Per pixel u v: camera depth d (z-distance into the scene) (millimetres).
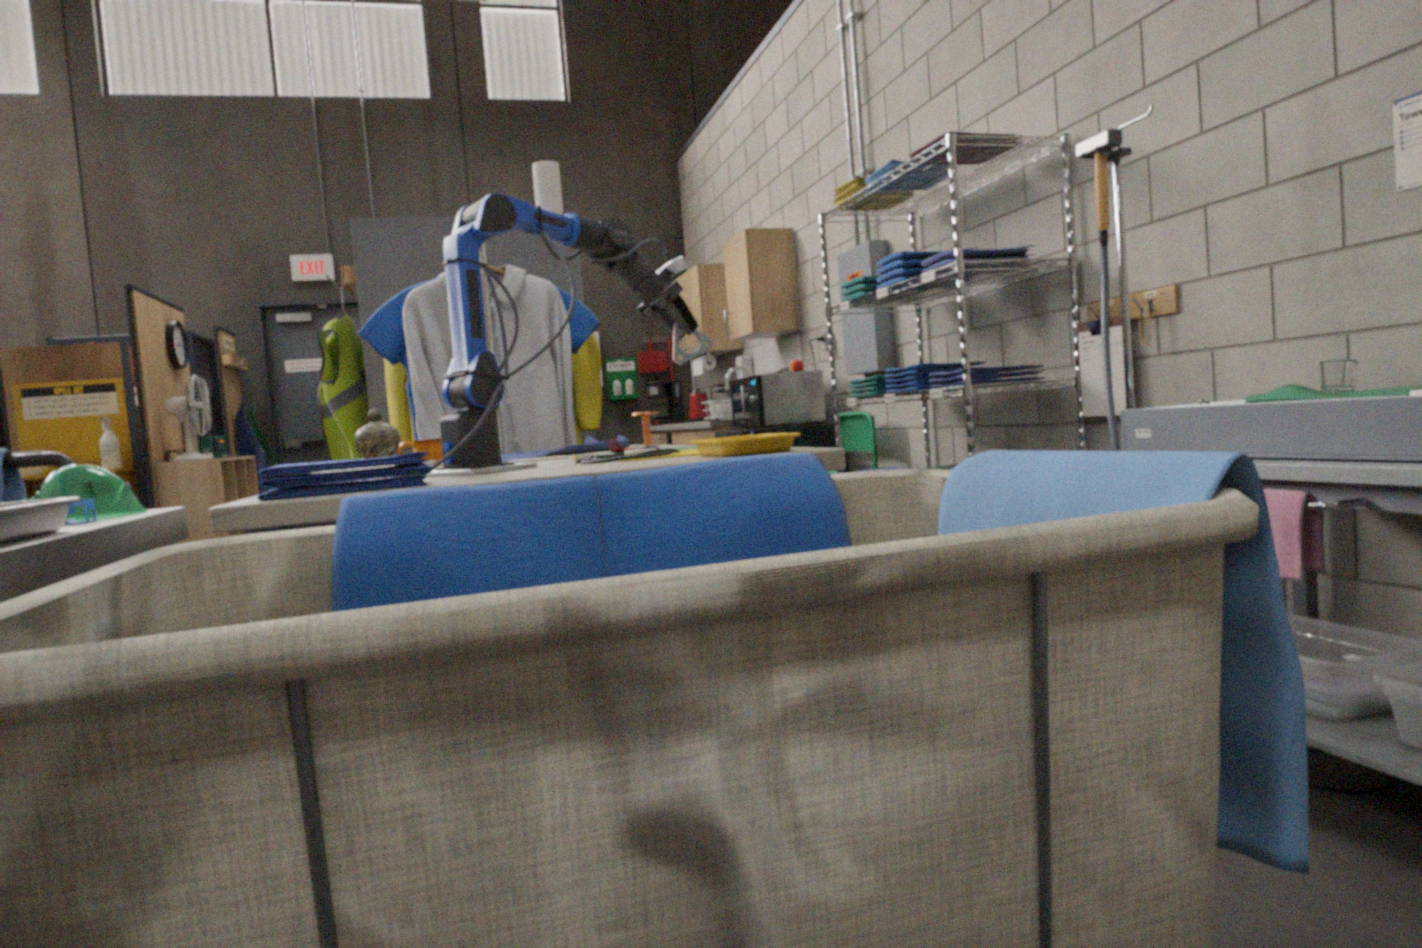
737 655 459
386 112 7063
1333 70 2065
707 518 923
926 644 489
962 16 3472
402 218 3540
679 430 6162
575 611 420
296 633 390
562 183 7465
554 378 2740
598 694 440
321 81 7017
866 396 3567
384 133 7065
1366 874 1575
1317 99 2110
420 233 3561
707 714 457
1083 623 518
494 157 7305
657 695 448
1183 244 2543
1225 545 626
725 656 457
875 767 487
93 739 379
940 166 3303
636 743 447
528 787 433
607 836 447
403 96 7189
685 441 6029
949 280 3263
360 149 7021
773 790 471
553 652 432
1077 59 2888
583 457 1528
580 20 7454
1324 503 1477
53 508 780
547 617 417
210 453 4830
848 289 3710
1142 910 549
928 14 3703
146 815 387
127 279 6607
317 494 1078
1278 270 2258
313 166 6931
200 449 5157
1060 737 520
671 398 7004
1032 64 3100
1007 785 512
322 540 854
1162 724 541
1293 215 2202
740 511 930
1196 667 547
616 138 7575
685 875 460
